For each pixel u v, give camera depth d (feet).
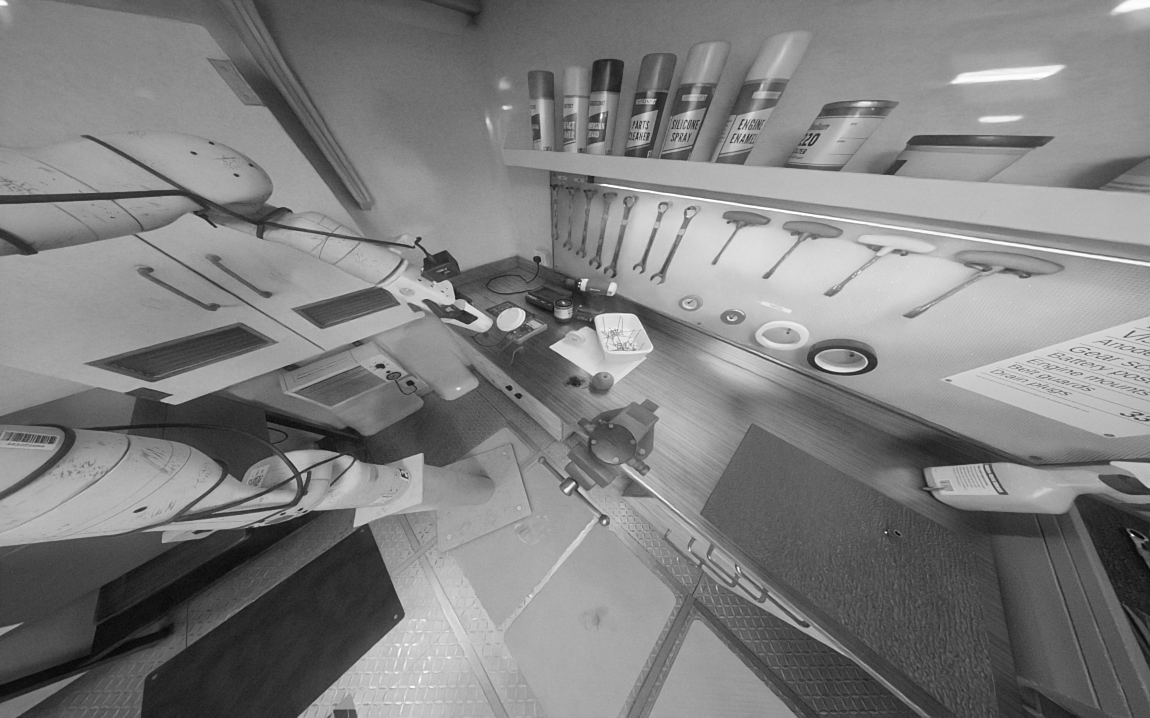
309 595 3.019
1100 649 1.101
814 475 1.843
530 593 3.074
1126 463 1.225
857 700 2.527
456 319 1.534
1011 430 1.632
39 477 0.536
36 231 0.530
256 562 3.247
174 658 2.645
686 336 2.950
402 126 2.415
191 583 2.702
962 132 1.114
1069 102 0.943
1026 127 1.020
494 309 3.505
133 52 1.102
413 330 4.078
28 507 0.530
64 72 1.043
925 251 1.320
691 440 2.047
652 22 1.526
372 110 2.221
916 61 1.080
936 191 0.922
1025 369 1.395
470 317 1.557
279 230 0.923
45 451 0.549
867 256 1.561
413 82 2.272
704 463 1.904
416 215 3.001
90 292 1.424
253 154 1.479
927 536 1.569
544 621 2.896
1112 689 1.024
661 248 2.415
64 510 0.570
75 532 0.610
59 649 2.400
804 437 2.087
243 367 2.154
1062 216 0.800
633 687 2.562
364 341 3.636
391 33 2.017
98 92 1.108
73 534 0.612
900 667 1.175
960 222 0.979
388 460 4.284
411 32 2.079
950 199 0.914
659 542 3.484
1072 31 0.872
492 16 2.121
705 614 2.961
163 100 1.210
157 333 1.697
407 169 2.656
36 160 0.533
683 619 2.927
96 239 0.614
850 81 1.214
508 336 2.931
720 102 1.553
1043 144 0.861
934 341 1.568
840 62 1.200
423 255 3.375
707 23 1.389
